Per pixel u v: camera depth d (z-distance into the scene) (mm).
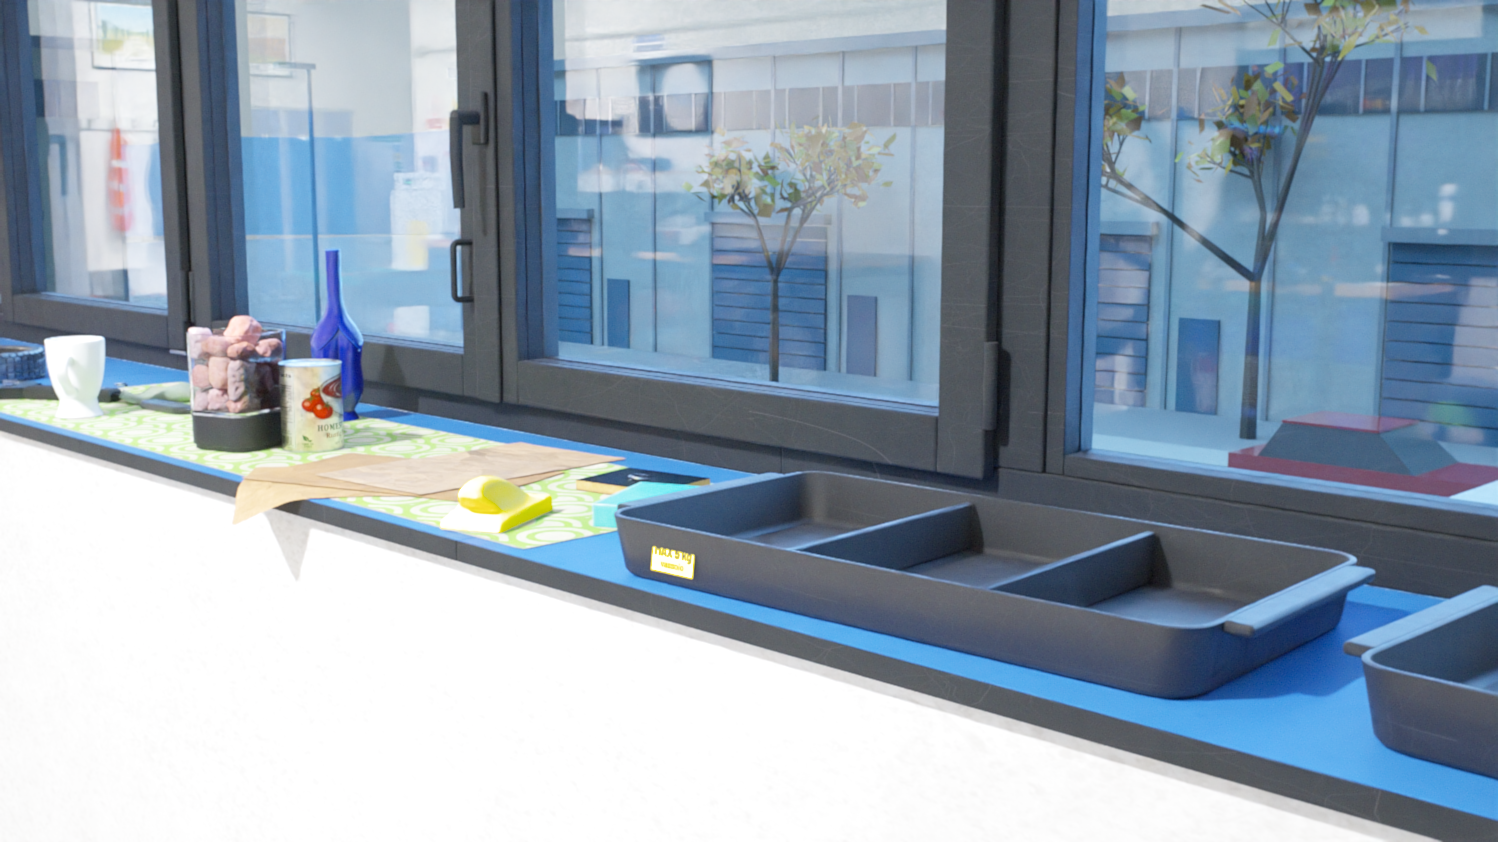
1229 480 1520
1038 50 1611
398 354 2439
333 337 2343
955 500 1559
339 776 1845
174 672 2121
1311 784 983
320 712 1860
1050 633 1161
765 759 1344
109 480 2200
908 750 1231
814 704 1297
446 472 1947
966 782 1194
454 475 1927
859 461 1837
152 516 2118
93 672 2307
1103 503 1613
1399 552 1406
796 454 1905
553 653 1535
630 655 1454
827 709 1287
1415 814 939
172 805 2168
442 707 1679
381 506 1764
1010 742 1162
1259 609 1138
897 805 1245
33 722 2490
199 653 2063
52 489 2342
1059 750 1132
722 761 1382
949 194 1680
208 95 2799
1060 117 1608
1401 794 946
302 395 2091
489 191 2223
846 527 1639
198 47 2778
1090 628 1136
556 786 1554
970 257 1670
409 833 1751
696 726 1401
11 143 3435
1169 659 1103
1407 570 1402
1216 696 1124
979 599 1196
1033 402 1660
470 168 2262
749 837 1368
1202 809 1057
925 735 1218
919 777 1226
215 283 2845
